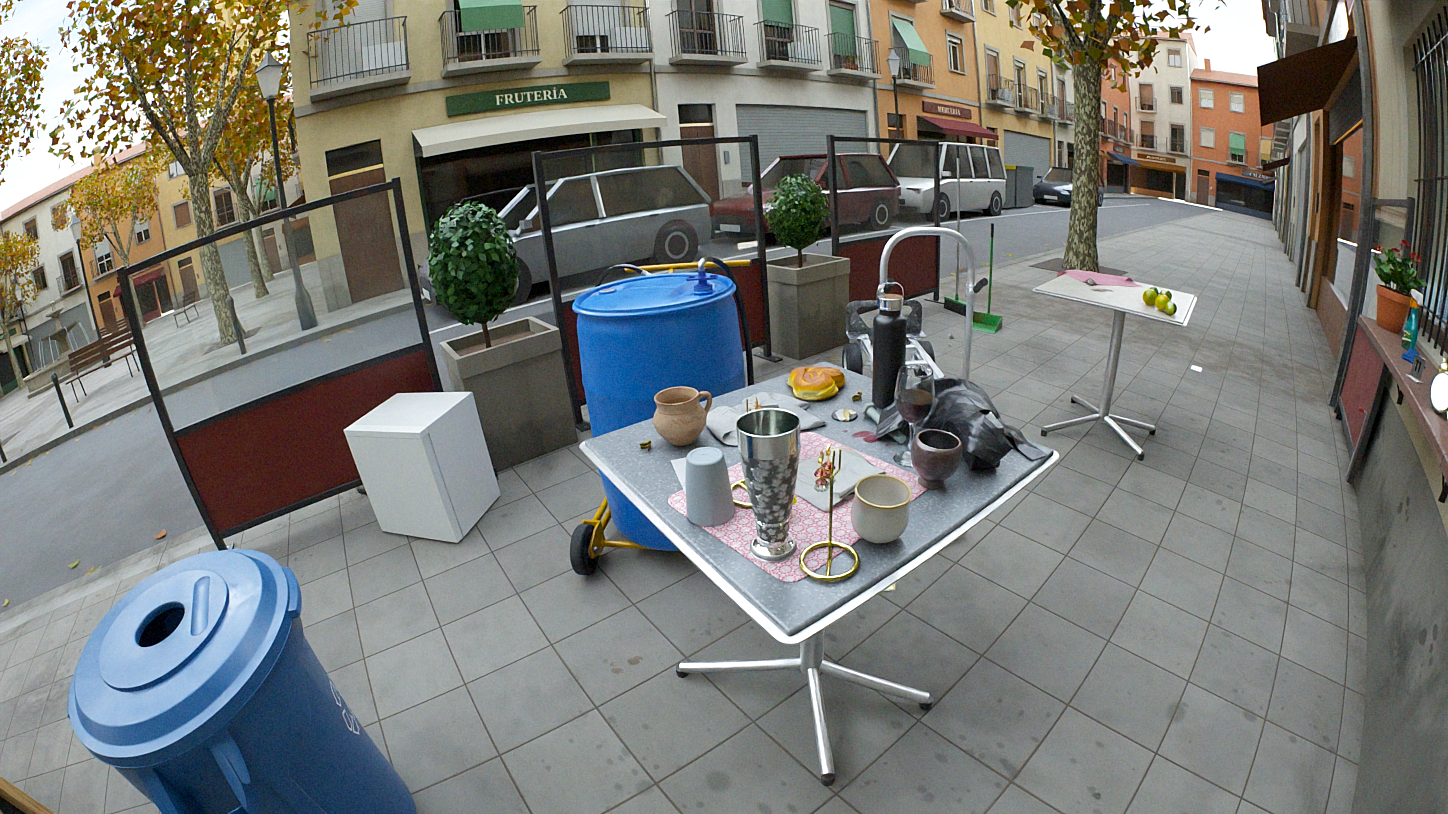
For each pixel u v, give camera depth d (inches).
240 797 19.83
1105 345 141.50
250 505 80.34
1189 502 72.54
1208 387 110.32
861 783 43.96
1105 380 93.19
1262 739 33.64
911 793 42.04
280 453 82.48
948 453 34.97
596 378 65.35
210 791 20.41
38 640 47.28
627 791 45.14
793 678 56.85
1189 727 39.11
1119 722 42.91
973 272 84.64
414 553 80.95
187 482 70.74
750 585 30.44
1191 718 39.95
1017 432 41.60
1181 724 39.83
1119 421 95.08
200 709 20.52
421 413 80.67
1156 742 39.18
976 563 69.84
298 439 84.22
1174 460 84.22
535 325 110.75
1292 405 95.88
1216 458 82.21
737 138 121.79
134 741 16.79
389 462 78.11
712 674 58.38
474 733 50.93
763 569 31.54
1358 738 26.35
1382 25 37.91
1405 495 37.63
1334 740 28.24
